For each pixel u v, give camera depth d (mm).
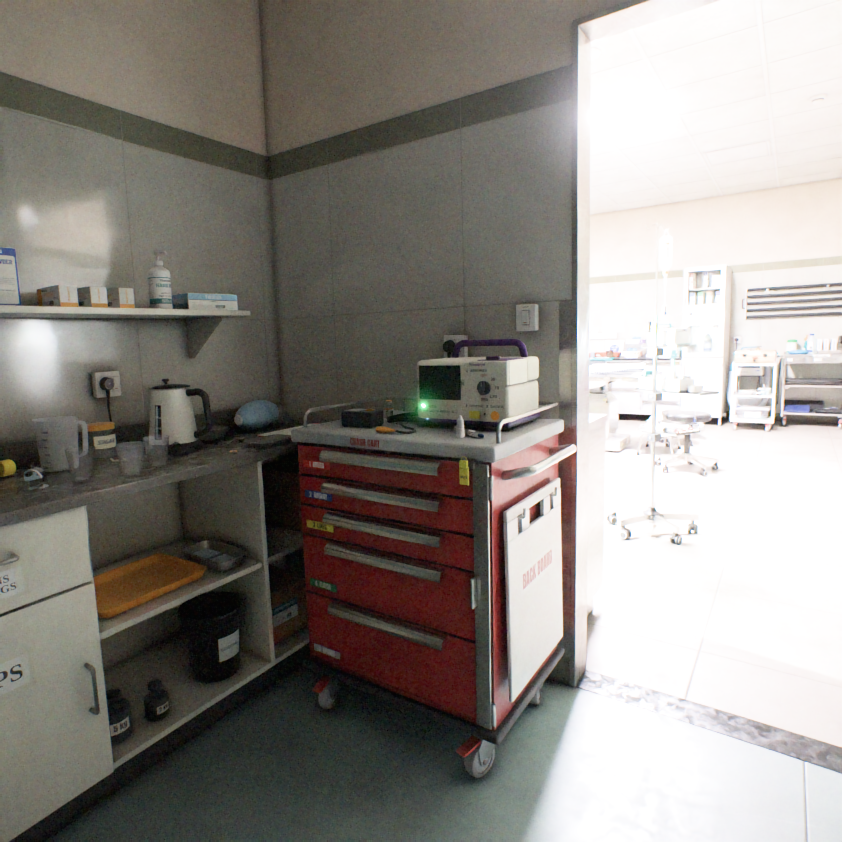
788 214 6954
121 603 1624
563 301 1802
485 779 1545
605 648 2169
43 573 1321
